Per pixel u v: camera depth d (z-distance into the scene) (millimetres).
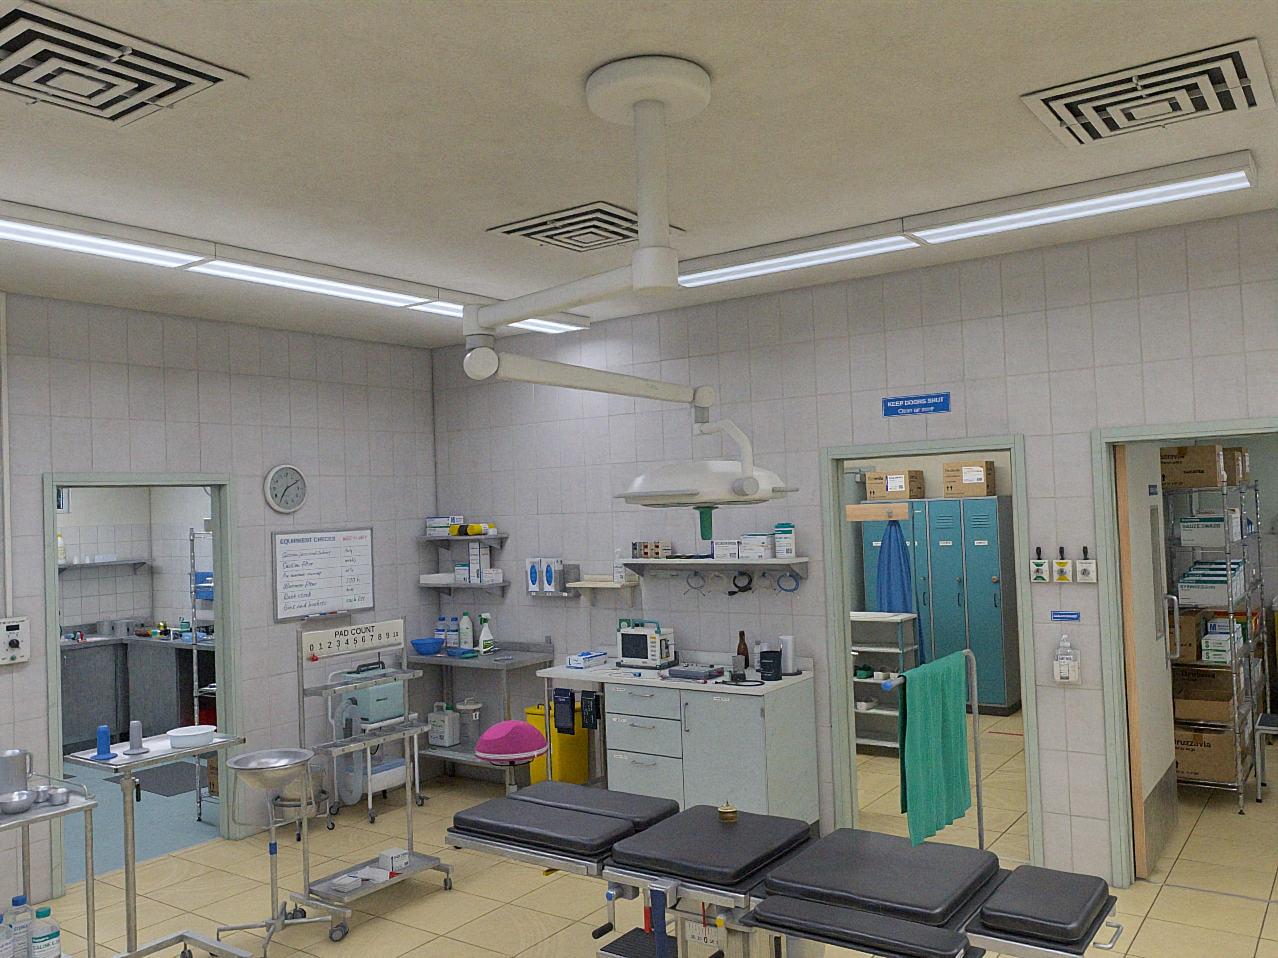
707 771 5399
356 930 4631
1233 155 3655
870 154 3537
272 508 6292
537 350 6839
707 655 6062
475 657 6700
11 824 3410
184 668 8250
